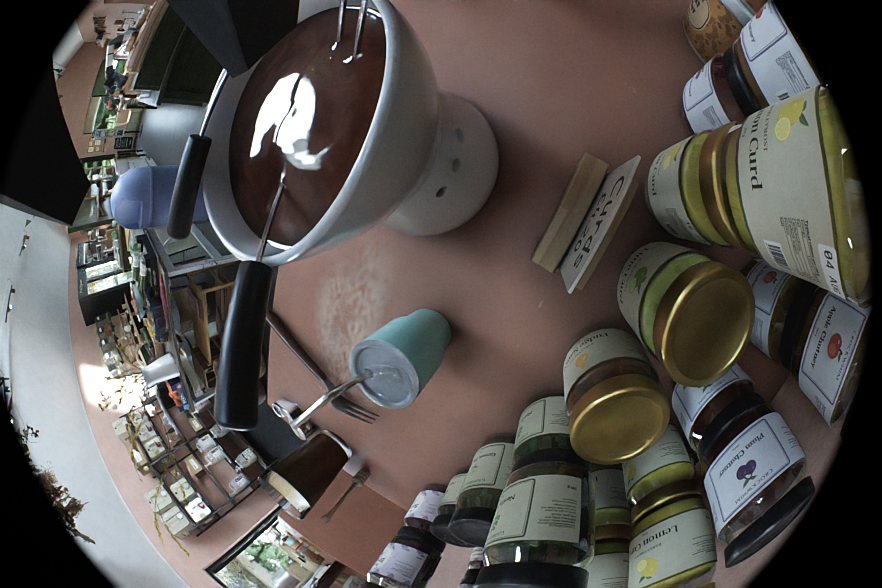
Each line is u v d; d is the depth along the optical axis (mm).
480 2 148
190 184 86
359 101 75
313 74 78
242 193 107
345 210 68
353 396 301
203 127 78
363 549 800
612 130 146
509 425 231
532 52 150
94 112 2035
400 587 162
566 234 154
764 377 111
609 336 154
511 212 190
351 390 300
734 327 69
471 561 237
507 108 172
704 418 105
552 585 53
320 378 294
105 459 1103
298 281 291
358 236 94
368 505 1032
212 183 99
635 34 109
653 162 127
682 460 112
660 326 90
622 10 104
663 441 139
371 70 71
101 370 2027
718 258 130
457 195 158
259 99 92
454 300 224
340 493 1035
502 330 214
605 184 133
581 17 123
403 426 283
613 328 164
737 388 91
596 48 129
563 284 187
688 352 82
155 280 1168
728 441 68
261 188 101
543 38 143
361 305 262
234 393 58
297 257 77
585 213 147
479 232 203
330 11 69
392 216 153
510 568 69
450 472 276
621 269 154
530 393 216
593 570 89
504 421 232
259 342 70
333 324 284
